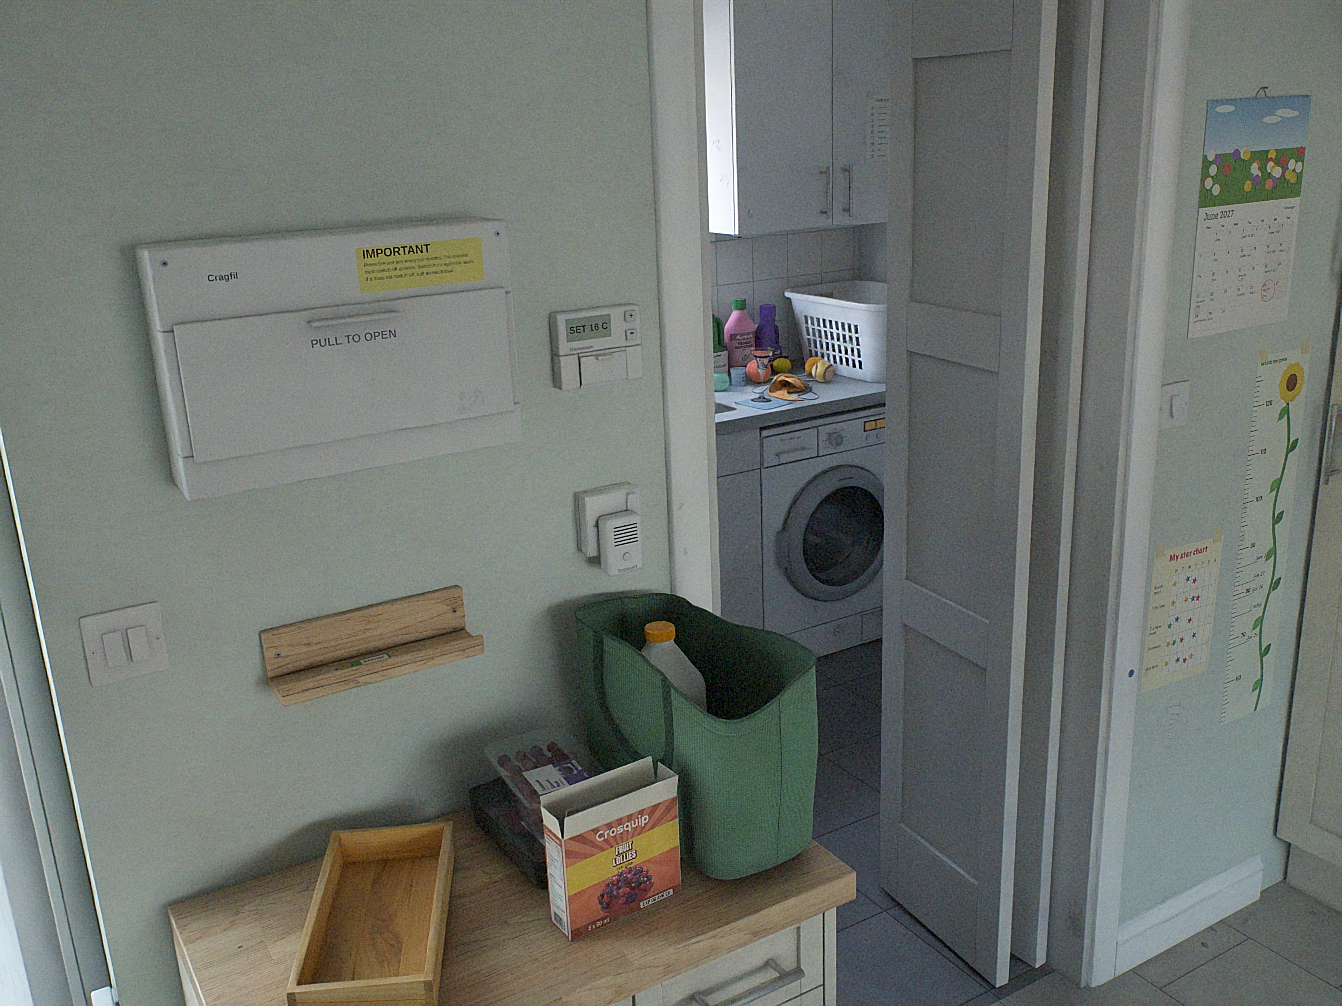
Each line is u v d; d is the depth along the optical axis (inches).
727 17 148.87
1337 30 91.14
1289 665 108.46
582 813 54.65
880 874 117.15
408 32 56.78
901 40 93.91
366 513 61.25
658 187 64.77
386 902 58.90
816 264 179.07
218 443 52.94
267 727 61.24
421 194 58.87
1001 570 93.77
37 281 51.42
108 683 56.45
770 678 63.72
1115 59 83.78
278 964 55.56
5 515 58.30
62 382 52.82
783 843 59.28
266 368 53.23
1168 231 85.93
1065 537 94.24
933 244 95.16
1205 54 84.48
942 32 89.64
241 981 54.55
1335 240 97.15
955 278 93.51
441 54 57.79
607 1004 54.25
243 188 54.71
